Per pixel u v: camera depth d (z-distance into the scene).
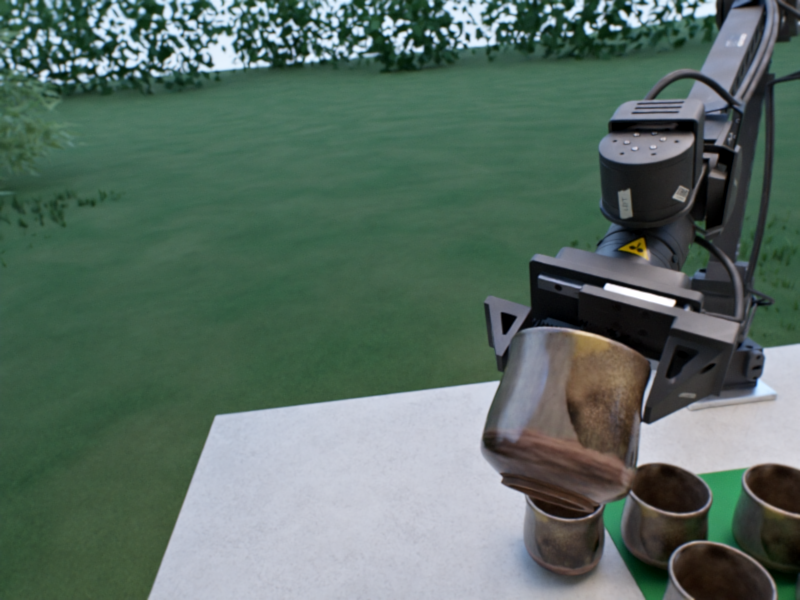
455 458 0.813
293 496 0.769
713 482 0.724
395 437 0.869
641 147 0.369
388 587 0.624
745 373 0.873
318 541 0.693
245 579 0.650
